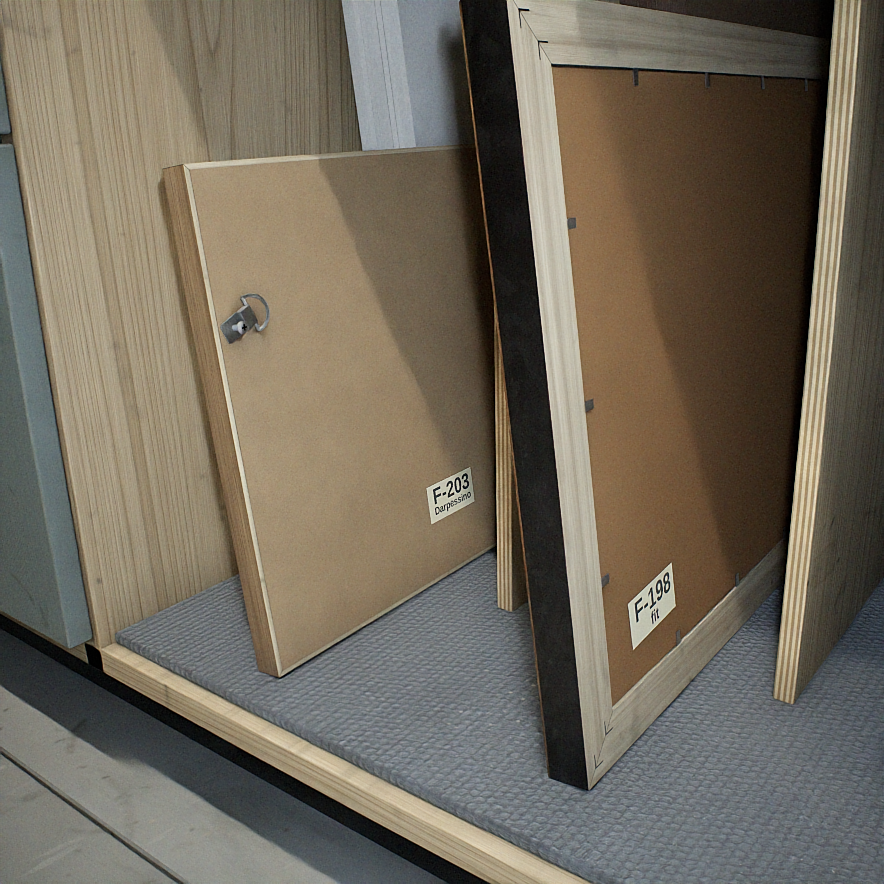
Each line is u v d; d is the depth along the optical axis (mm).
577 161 416
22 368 540
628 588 475
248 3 613
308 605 571
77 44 526
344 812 615
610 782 463
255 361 529
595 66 424
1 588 637
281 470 549
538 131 389
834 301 447
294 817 630
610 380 449
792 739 489
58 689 782
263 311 532
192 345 628
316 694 544
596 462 443
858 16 406
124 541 612
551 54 394
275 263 537
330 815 626
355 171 581
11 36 496
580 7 409
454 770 476
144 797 651
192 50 586
